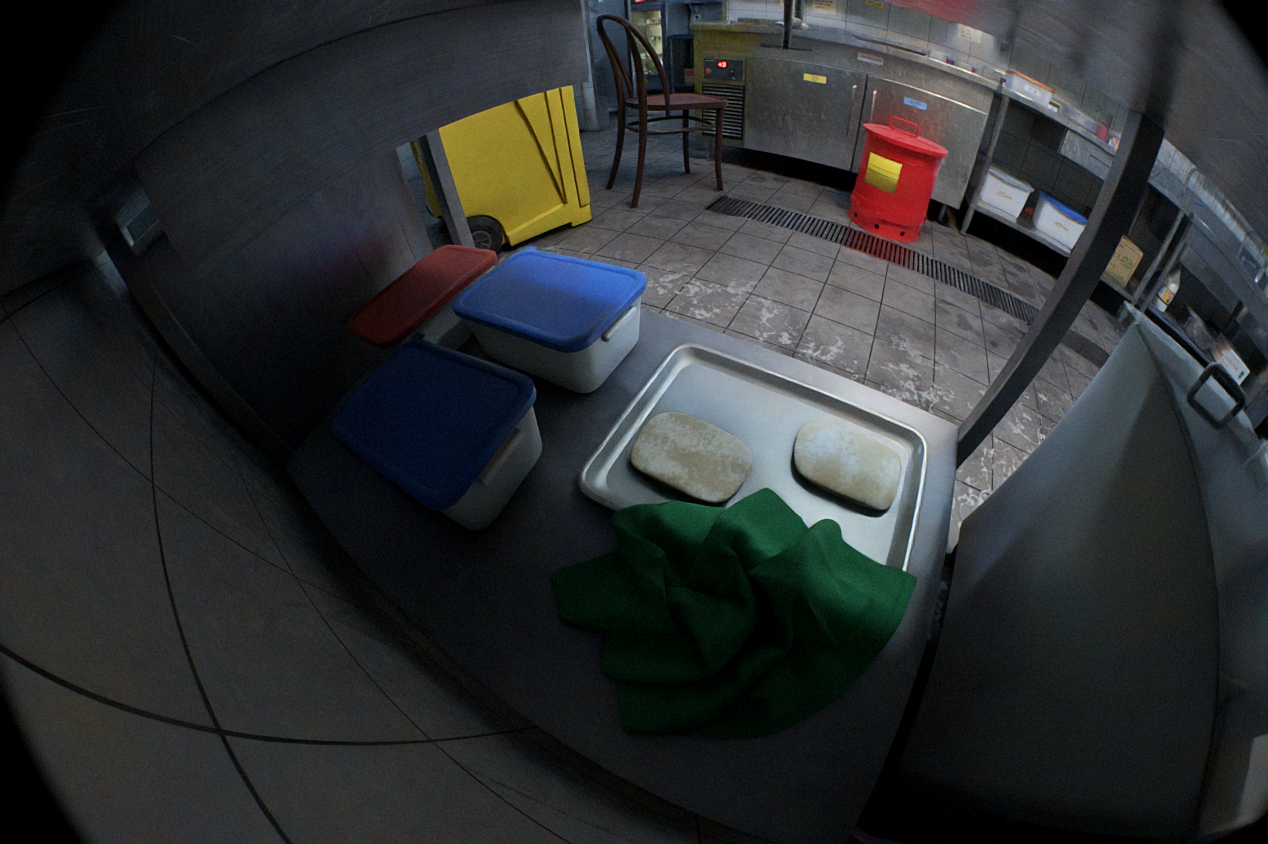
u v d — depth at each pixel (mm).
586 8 1819
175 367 360
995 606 408
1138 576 175
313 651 215
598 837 222
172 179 95
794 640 403
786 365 659
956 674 419
